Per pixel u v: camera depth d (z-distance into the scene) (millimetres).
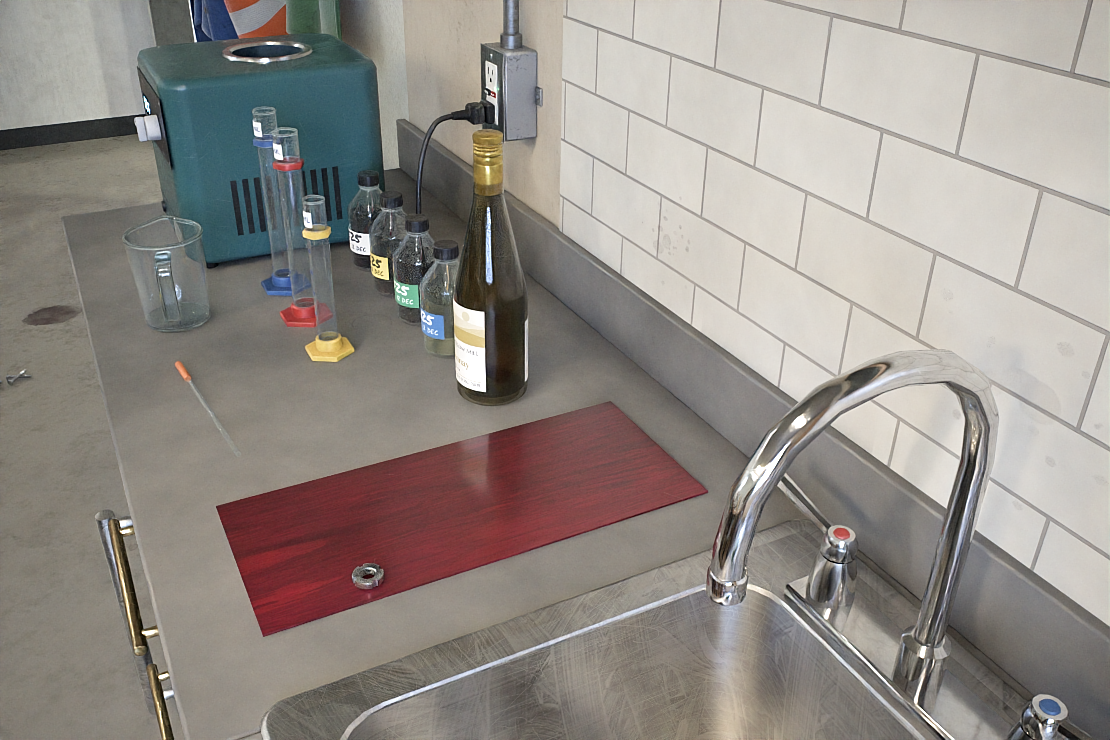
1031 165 662
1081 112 622
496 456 1011
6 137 4850
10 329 3201
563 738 839
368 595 829
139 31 4918
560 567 869
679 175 1039
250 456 1009
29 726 1820
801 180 871
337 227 1460
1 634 2022
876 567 874
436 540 893
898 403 824
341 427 1059
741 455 1024
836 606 805
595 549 890
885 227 794
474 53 1464
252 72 1318
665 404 1110
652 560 878
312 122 1373
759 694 879
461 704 766
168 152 1320
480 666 763
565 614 814
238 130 1331
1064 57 623
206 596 829
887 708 736
